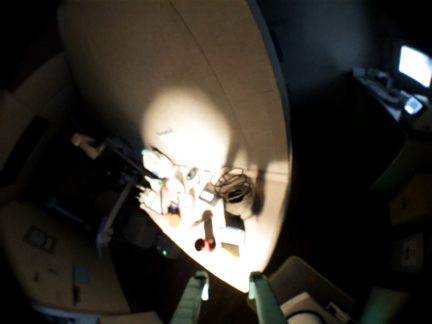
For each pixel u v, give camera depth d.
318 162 1.186
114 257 1.508
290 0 0.463
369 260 0.349
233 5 0.087
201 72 0.235
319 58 0.969
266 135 0.318
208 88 0.270
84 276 0.607
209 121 0.377
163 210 0.657
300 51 1.045
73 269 0.566
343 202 0.791
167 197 0.716
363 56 0.502
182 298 0.107
